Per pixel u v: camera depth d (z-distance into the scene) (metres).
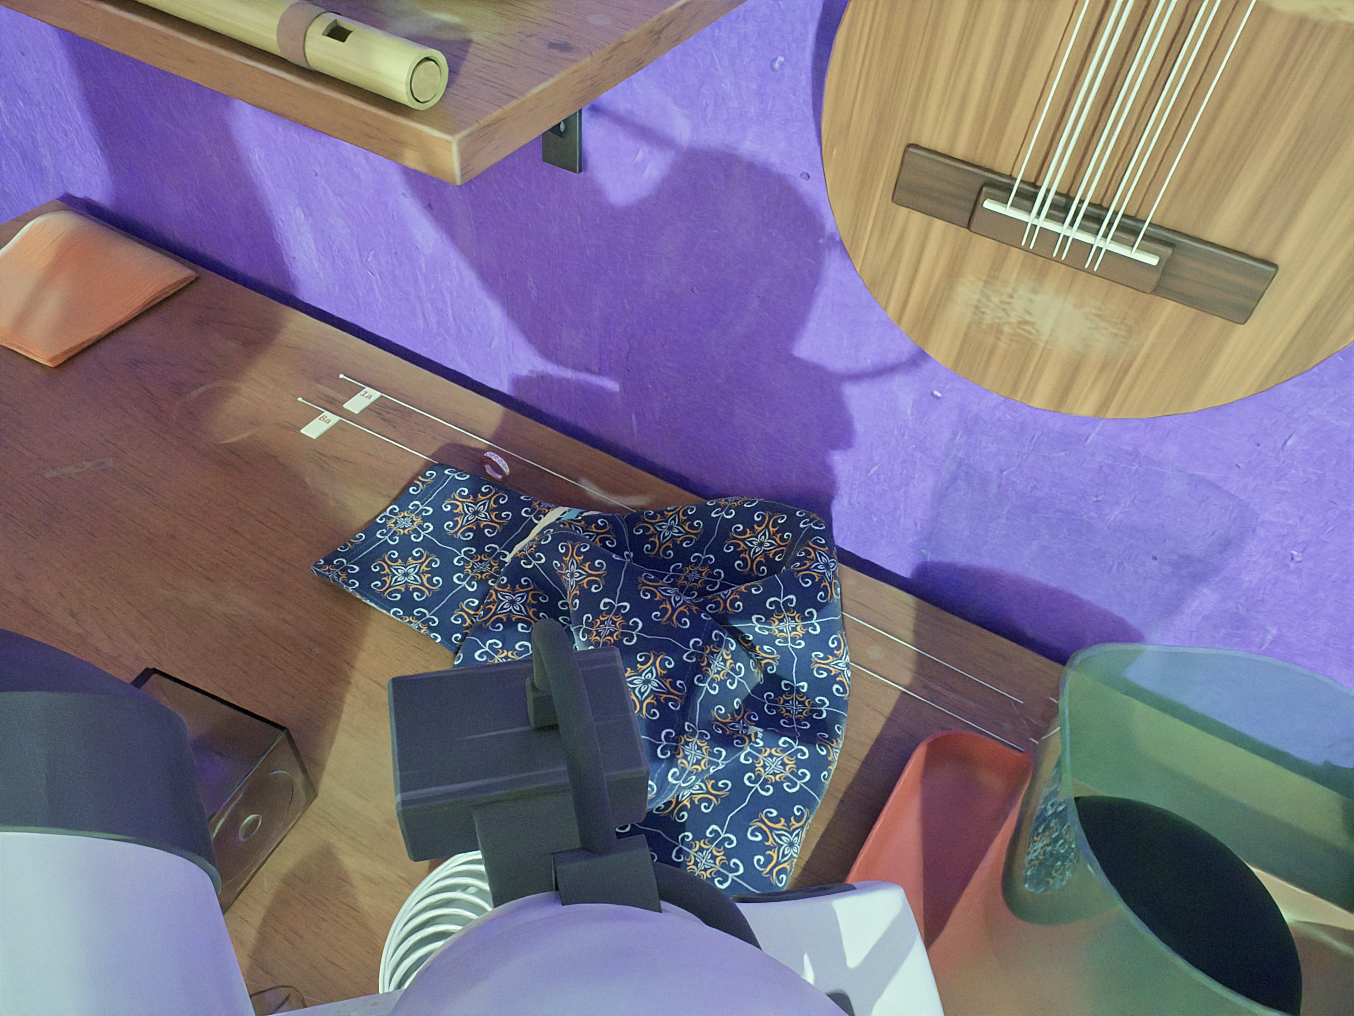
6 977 0.136
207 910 0.171
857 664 0.636
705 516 0.671
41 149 0.900
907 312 0.422
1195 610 0.591
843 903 0.258
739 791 0.547
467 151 0.364
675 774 0.527
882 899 0.263
